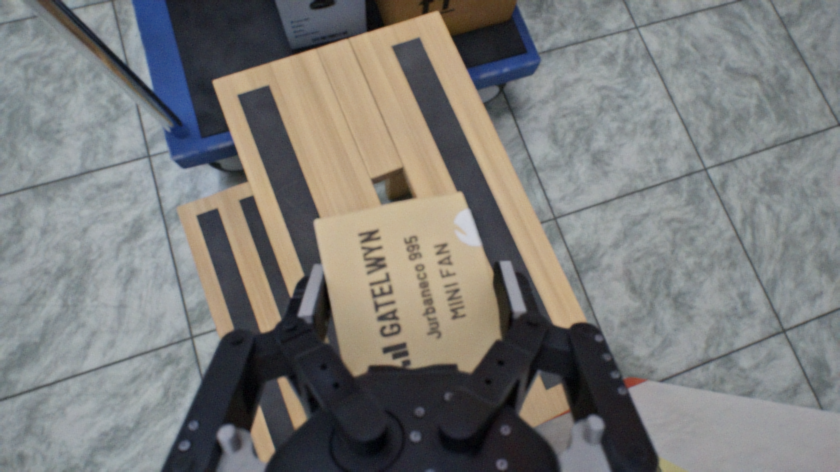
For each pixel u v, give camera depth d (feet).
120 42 2.794
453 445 0.406
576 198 2.831
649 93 3.048
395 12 2.051
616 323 2.675
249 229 1.887
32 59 2.720
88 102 2.691
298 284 0.653
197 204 1.893
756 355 2.707
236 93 1.251
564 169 2.868
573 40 3.088
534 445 0.424
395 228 0.672
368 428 0.407
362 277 0.651
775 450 1.288
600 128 2.956
